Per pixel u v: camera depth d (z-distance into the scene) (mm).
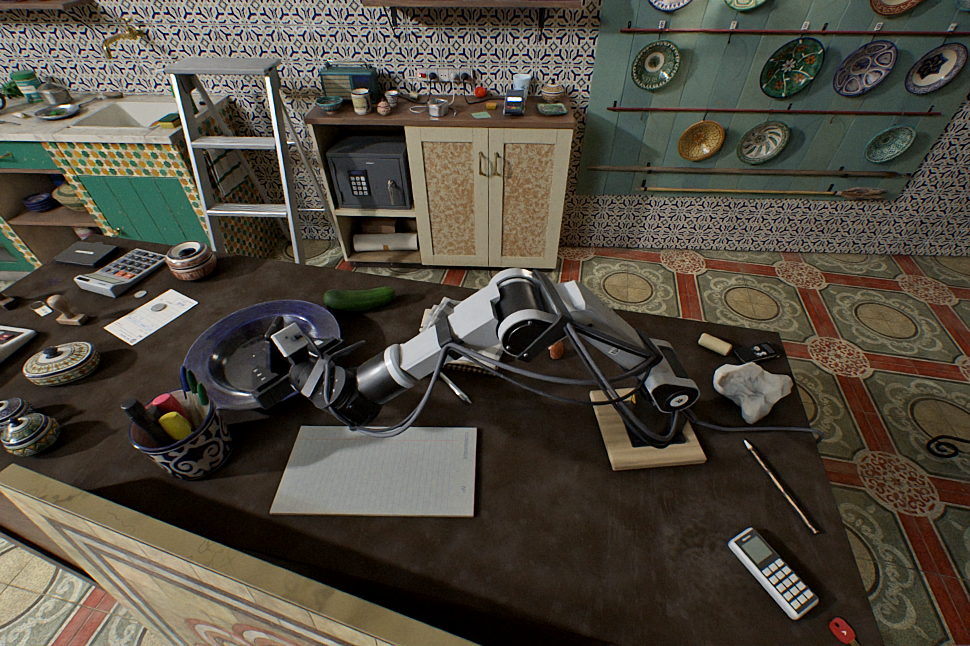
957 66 1998
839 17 1946
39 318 969
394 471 706
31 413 737
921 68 2044
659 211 2648
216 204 2122
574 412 793
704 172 2412
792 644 548
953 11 1913
